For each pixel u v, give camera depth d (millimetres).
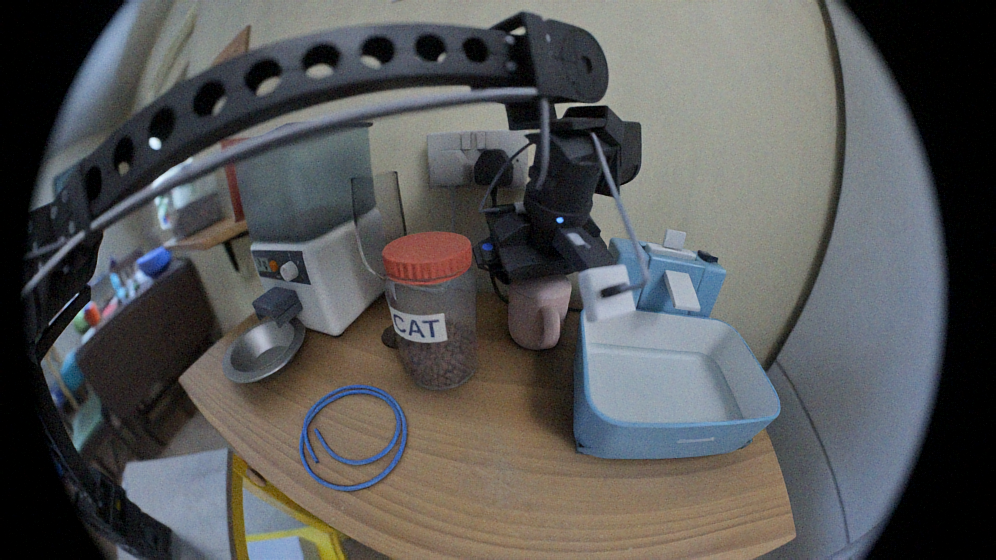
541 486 181
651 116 268
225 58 279
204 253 742
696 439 150
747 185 259
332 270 308
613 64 244
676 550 104
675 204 320
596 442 180
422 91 325
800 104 133
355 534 134
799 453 187
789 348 304
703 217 314
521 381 287
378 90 108
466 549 135
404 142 374
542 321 294
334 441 209
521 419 243
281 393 249
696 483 151
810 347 240
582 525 146
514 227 233
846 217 138
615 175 197
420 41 103
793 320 319
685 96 233
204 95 53
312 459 187
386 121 360
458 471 195
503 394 272
